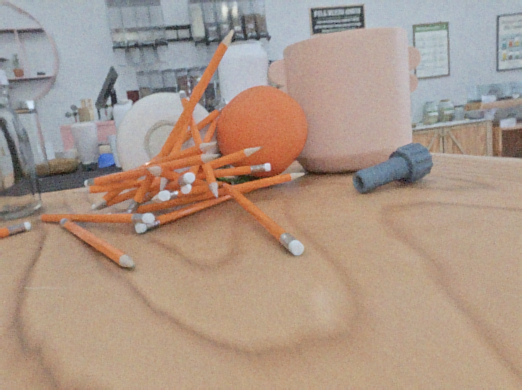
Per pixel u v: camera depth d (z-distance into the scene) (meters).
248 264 0.223
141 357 0.144
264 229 0.290
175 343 0.150
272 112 0.421
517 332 0.133
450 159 0.515
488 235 0.226
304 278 0.195
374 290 0.174
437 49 4.943
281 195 0.409
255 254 0.238
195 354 0.142
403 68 0.488
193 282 0.207
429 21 4.877
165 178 0.322
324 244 0.242
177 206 0.417
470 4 4.970
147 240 0.298
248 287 0.192
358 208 0.319
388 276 0.187
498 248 0.205
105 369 0.139
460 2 4.936
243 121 0.423
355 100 0.469
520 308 0.147
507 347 0.126
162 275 0.222
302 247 0.227
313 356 0.132
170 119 0.456
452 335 0.135
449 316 0.147
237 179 0.471
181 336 0.155
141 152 0.454
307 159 0.515
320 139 0.492
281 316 0.161
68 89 4.072
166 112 0.456
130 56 4.162
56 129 4.096
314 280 0.191
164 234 0.310
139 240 0.301
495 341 0.130
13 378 0.142
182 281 0.210
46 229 0.380
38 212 0.483
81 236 0.314
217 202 0.399
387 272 0.191
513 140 5.355
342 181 0.449
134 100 4.210
